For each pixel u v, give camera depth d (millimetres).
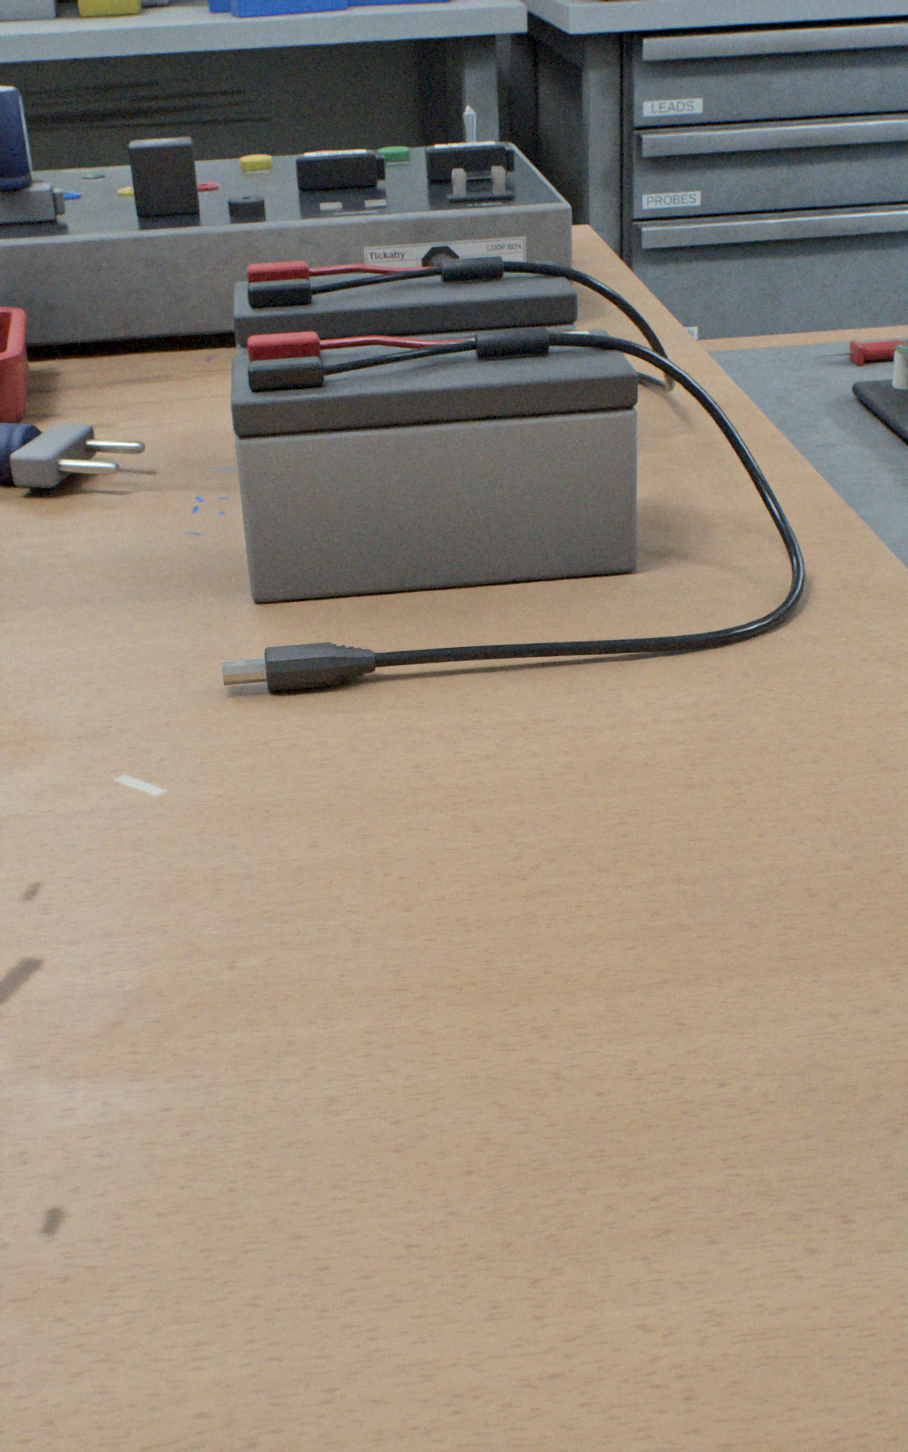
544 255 644
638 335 640
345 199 665
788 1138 244
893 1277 219
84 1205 238
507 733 358
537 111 2751
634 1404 203
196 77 2674
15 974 287
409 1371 209
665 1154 242
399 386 406
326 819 330
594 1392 205
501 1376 208
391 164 734
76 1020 276
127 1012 277
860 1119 247
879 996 272
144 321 640
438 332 487
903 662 380
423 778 343
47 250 624
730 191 2069
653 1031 267
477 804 332
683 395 569
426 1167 242
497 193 650
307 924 298
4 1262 229
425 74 2633
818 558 437
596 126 2038
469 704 371
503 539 424
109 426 566
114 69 2657
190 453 537
